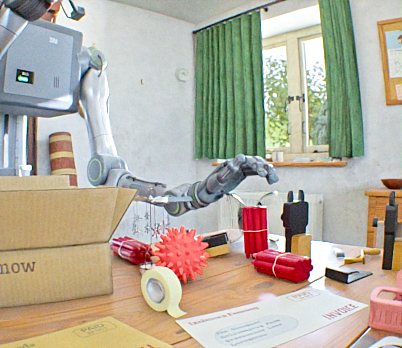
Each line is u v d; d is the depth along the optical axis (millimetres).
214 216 2937
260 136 2480
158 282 419
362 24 1941
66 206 406
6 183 546
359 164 2012
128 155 2642
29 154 1921
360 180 2007
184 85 3013
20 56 903
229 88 2693
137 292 486
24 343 293
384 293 432
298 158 2510
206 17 2929
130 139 2654
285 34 2758
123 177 1018
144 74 2733
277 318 388
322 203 2160
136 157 2691
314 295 455
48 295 415
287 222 640
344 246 736
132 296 469
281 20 2497
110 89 2529
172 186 939
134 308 425
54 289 421
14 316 356
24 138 1147
